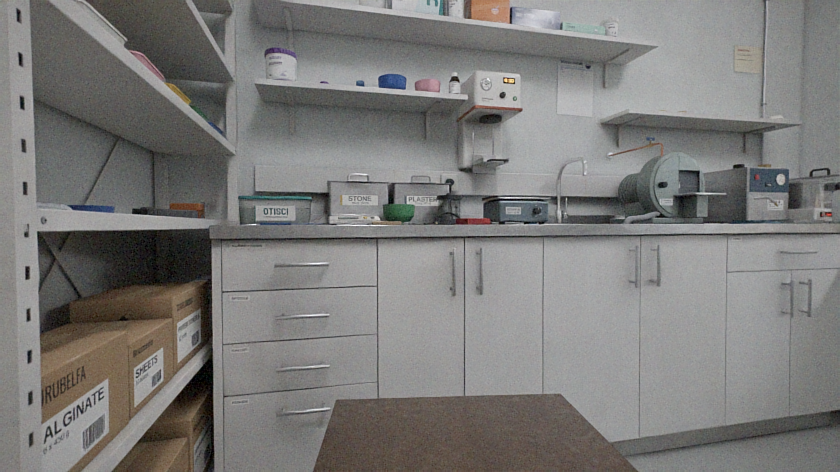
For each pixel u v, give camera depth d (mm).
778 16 2352
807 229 1611
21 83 463
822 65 2310
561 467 737
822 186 1942
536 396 1041
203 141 1353
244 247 1139
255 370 1154
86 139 1121
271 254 1157
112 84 813
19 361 456
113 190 1261
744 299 1571
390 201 1670
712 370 1542
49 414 538
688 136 2225
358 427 884
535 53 1967
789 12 2370
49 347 645
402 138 1849
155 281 1569
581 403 1411
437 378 1284
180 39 1249
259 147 1706
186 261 1651
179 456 1015
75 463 593
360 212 1567
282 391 1175
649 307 1468
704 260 1521
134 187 1402
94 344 659
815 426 1755
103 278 1200
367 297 1225
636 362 1460
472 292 1305
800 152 2415
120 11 1089
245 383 1149
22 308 461
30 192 475
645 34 2144
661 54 2171
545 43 1860
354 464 747
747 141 2303
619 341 1441
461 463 749
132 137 1293
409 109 1821
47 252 959
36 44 637
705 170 2258
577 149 2065
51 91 856
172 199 1633
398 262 1245
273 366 1166
